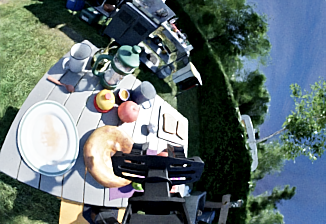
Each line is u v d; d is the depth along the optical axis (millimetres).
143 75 1619
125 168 148
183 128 684
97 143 237
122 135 322
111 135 287
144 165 134
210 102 2919
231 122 2105
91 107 284
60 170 120
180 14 3302
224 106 2508
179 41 1198
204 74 3713
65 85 196
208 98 3007
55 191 79
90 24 836
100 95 283
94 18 748
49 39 322
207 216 882
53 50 419
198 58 4455
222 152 1973
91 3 751
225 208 962
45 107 128
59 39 454
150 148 446
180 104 2363
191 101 2984
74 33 627
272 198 6187
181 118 750
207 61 3945
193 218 921
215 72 3238
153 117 524
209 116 2749
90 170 186
